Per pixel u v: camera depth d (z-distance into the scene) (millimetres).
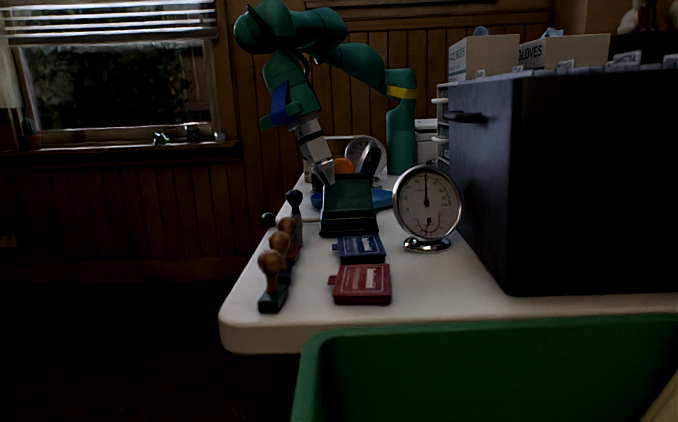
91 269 2586
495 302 553
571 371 462
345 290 572
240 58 2305
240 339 535
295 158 2430
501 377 463
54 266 2590
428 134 1529
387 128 1460
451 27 2257
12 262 2593
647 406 470
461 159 775
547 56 881
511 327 453
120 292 2519
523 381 464
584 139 507
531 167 517
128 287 2585
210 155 2412
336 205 842
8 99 2368
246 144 2414
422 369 461
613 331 453
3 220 2530
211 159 2417
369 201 846
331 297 589
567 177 519
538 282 556
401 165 1458
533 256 546
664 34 1747
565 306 534
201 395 1591
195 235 2542
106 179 2467
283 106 751
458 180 809
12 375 1767
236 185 2469
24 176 2467
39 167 2436
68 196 2493
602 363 460
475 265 675
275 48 774
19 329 2139
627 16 1822
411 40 2277
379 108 2362
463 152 757
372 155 1194
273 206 2497
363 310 549
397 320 527
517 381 464
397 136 1437
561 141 509
